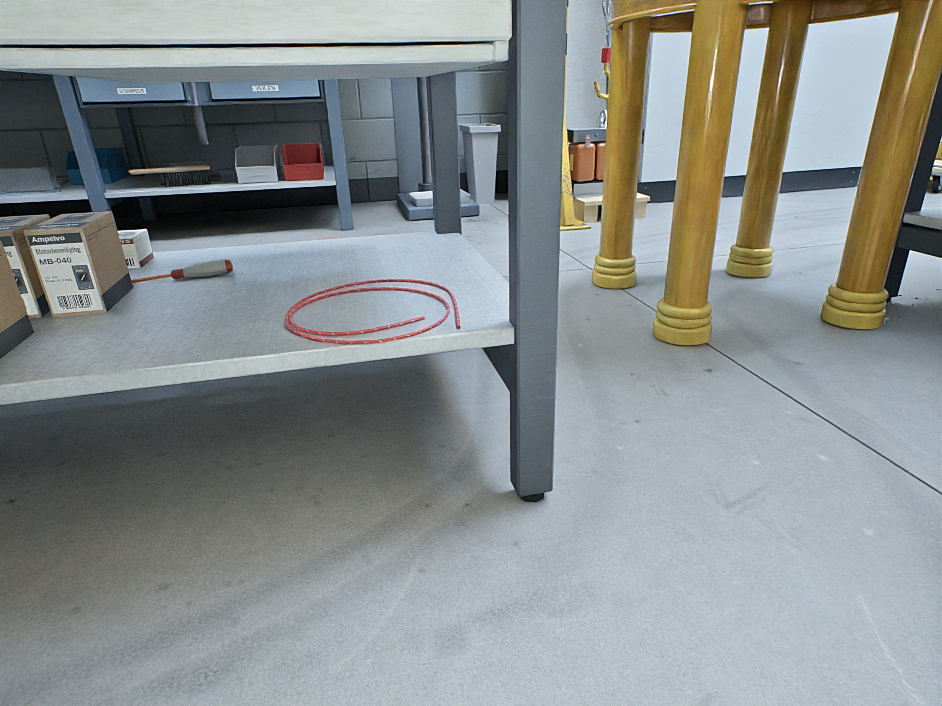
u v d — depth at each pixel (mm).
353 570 694
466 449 920
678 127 2662
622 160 1508
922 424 950
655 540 724
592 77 2889
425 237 1163
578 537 733
